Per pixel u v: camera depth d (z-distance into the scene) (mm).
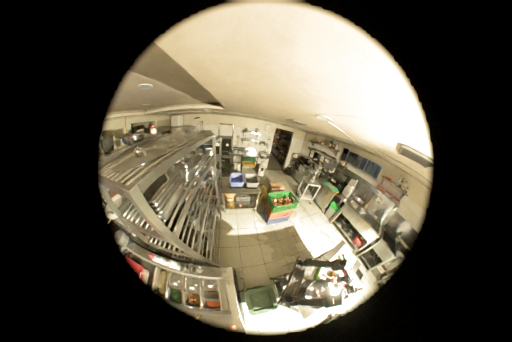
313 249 1274
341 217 1820
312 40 77
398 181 591
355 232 1268
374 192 1233
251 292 388
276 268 940
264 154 3950
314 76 250
